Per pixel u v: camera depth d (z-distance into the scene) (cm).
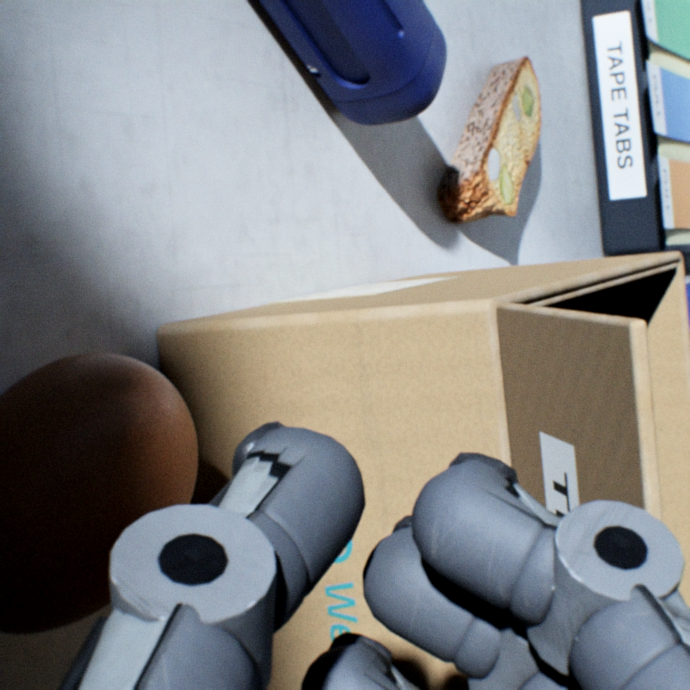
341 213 36.7
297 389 27.4
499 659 16.3
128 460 22.0
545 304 27.3
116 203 28.2
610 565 14.2
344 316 26.6
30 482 21.3
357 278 37.3
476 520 14.7
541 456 22.6
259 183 33.2
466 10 44.9
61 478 21.4
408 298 28.2
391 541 16.9
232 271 31.9
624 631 13.6
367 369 26.4
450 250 42.7
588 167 55.0
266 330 27.6
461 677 26.3
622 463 18.6
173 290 29.9
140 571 13.4
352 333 26.5
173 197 30.0
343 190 36.8
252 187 32.9
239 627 13.2
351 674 17.3
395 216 39.5
